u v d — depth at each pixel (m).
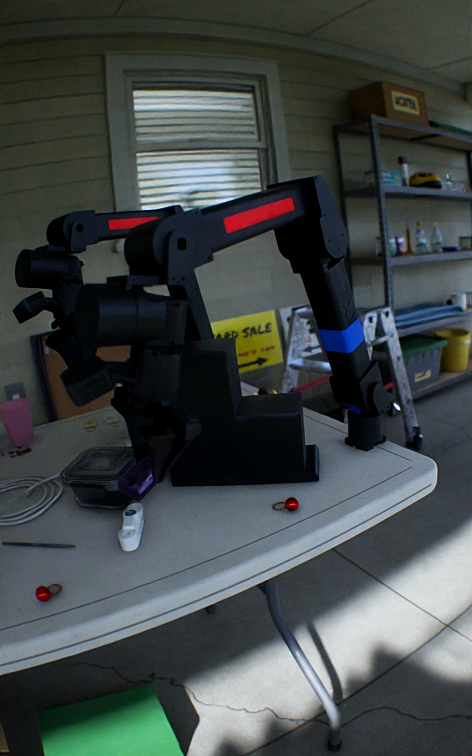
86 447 0.928
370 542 1.684
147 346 0.474
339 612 1.349
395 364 2.144
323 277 0.648
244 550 0.563
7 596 0.479
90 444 0.942
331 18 2.121
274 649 1.228
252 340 2.611
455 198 3.322
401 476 0.692
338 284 0.663
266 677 1.124
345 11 2.021
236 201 0.515
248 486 0.721
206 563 0.543
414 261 2.694
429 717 0.897
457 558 1.497
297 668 1.145
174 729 0.954
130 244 0.471
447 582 1.390
